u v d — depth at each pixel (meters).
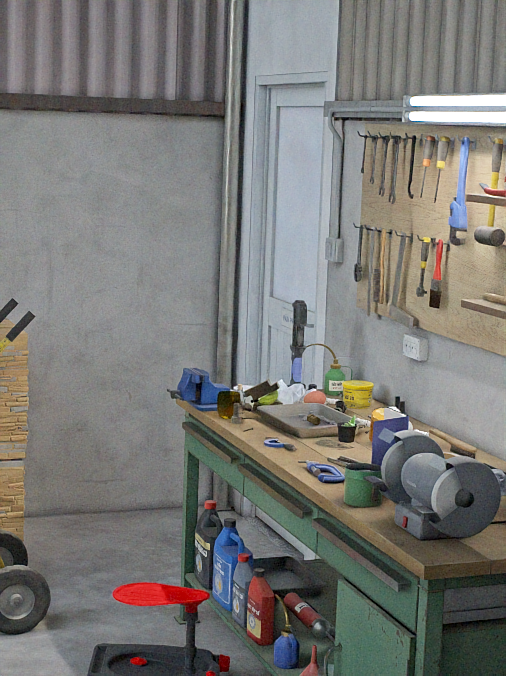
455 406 4.407
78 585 5.382
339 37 5.246
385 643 3.332
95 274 6.216
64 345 6.219
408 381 4.726
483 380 4.231
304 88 5.732
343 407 4.691
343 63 5.215
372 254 4.866
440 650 3.180
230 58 6.185
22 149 6.015
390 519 3.450
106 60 6.102
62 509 6.338
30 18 5.963
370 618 3.412
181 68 6.215
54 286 6.160
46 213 6.095
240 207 6.346
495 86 4.132
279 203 6.083
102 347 6.281
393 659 3.290
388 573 3.273
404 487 3.372
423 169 4.545
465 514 3.196
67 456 6.306
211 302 6.427
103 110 6.061
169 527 6.197
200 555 4.863
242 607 4.454
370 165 4.941
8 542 5.232
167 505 6.513
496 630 3.278
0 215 6.028
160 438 6.447
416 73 4.658
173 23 6.160
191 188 6.306
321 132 5.611
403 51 4.756
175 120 6.229
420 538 3.275
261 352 6.288
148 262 6.292
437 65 4.534
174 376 6.422
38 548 5.827
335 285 5.316
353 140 5.128
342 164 5.229
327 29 5.333
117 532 6.093
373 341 4.993
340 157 5.207
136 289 6.292
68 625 4.953
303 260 5.825
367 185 4.969
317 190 5.663
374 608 3.390
